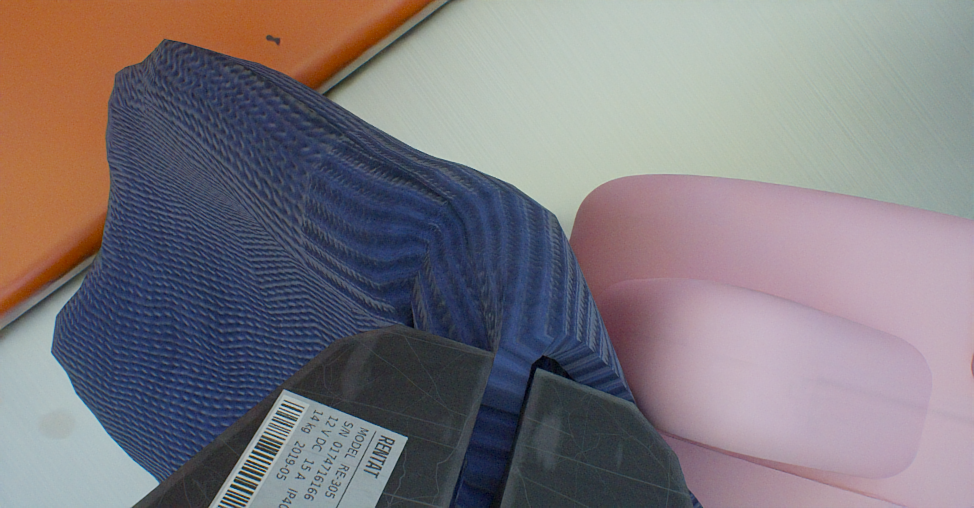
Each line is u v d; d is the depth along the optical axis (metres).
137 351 0.218
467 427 0.109
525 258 0.125
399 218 0.127
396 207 0.128
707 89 0.259
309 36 0.237
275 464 0.100
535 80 0.257
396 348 0.114
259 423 0.104
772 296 0.133
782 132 0.260
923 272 0.149
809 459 0.135
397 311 0.129
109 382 0.223
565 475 0.108
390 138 0.139
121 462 0.250
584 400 0.115
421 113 0.256
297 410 0.105
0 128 0.234
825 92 0.260
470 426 0.109
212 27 0.237
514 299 0.120
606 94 0.258
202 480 0.098
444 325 0.125
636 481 0.109
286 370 0.202
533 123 0.257
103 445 0.250
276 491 0.098
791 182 0.259
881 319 0.150
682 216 0.167
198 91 0.153
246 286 0.198
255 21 0.237
